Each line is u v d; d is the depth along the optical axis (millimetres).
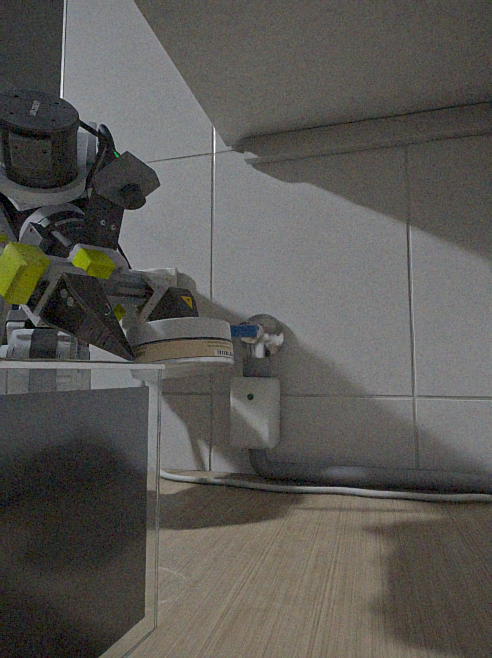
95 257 305
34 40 2030
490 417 498
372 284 547
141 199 330
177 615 238
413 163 546
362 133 546
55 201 327
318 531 362
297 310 569
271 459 561
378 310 542
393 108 523
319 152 568
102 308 272
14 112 293
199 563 302
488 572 289
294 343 567
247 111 530
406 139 536
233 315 592
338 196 568
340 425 542
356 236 557
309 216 576
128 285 345
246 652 207
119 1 689
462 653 206
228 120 549
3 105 295
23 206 324
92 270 303
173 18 390
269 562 304
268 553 318
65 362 156
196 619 234
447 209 530
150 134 652
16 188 314
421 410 519
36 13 1876
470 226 522
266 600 253
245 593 261
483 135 527
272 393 510
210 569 293
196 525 376
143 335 272
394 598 256
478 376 505
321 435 547
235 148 613
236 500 448
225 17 389
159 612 241
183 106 641
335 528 369
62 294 271
